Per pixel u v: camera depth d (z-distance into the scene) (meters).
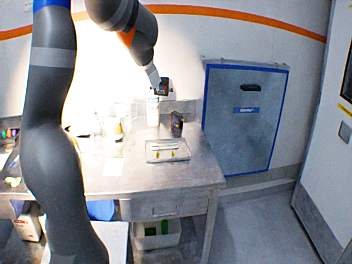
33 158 0.404
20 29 1.171
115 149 1.218
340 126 1.379
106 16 0.547
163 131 1.391
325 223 1.550
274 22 1.510
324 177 1.604
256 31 1.524
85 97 1.503
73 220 0.489
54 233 0.478
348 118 1.289
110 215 1.590
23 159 0.416
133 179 1.035
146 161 1.131
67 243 0.508
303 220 1.899
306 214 1.855
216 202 1.121
